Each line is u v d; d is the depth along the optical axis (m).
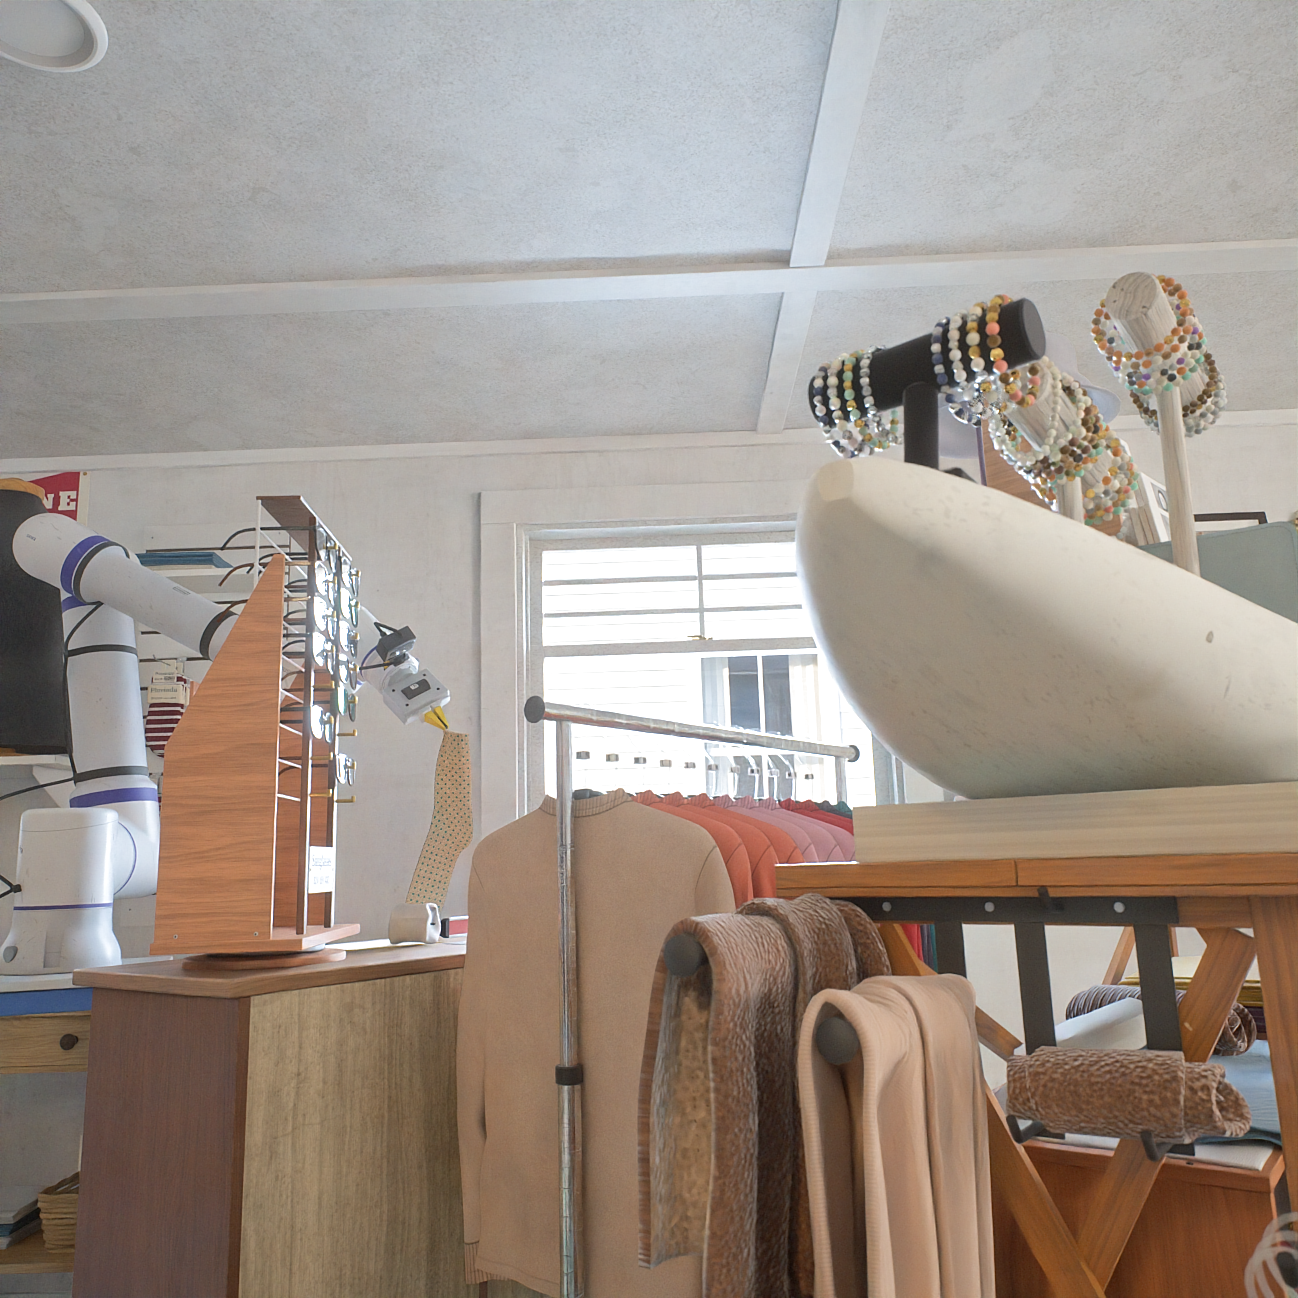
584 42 1.541
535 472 2.966
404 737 2.839
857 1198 0.758
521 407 2.760
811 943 0.850
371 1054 1.569
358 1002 1.563
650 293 2.192
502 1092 1.564
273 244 2.014
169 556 2.747
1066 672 0.734
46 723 2.636
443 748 2.063
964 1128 0.777
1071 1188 0.897
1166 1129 0.724
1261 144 1.812
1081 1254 0.827
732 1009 0.744
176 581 2.775
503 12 1.483
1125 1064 0.752
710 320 2.343
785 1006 0.818
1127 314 0.872
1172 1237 0.849
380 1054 1.581
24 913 1.878
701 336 2.413
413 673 2.125
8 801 2.840
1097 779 0.977
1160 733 0.823
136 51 1.536
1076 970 2.678
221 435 2.883
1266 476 2.900
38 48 1.523
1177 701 0.767
